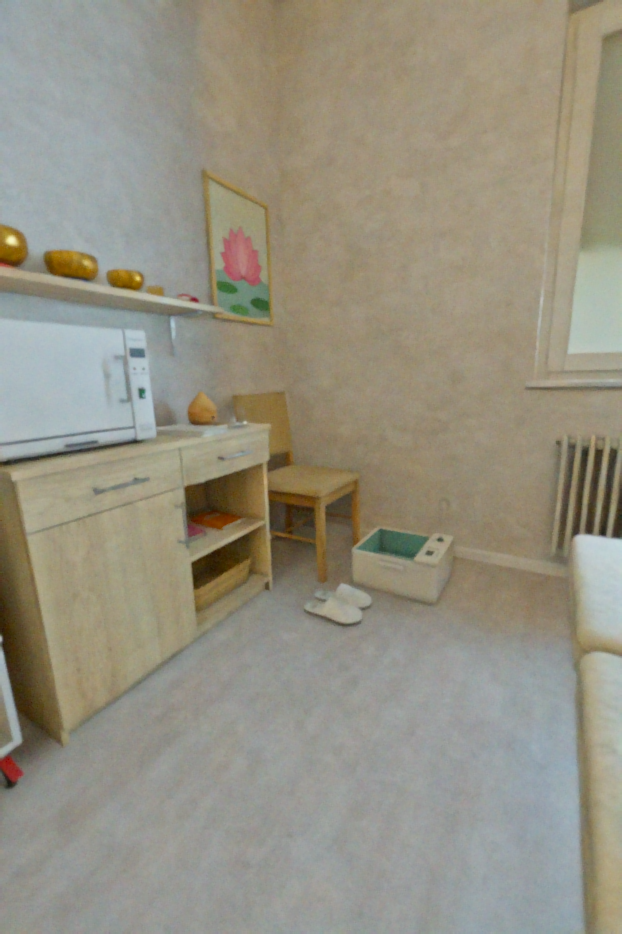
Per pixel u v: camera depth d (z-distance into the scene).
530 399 1.916
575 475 1.777
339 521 2.608
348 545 2.426
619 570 0.769
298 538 2.035
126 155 1.542
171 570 1.373
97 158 1.451
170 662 1.457
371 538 2.106
